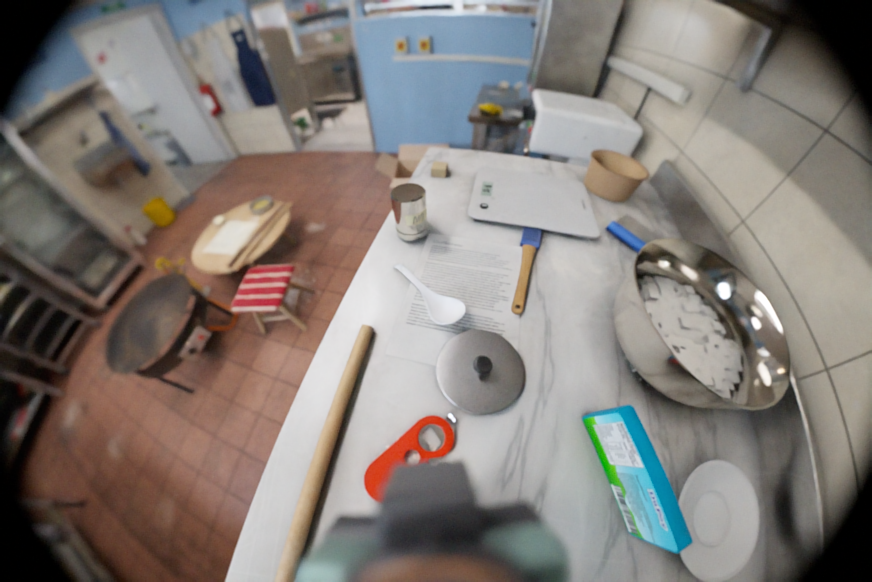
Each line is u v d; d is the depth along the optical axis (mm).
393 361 312
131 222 1772
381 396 286
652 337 206
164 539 632
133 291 1495
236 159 2795
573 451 242
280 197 2098
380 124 2261
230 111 2300
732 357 228
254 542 185
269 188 2218
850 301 131
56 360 1090
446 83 1820
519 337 328
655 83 517
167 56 1572
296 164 2496
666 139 524
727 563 129
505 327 336
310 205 1985
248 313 1361
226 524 728
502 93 1368
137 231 1853
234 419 1003
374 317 351
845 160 124
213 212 2049
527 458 241
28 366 855
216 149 2663
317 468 223
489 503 217
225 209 2059
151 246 1821
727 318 261
